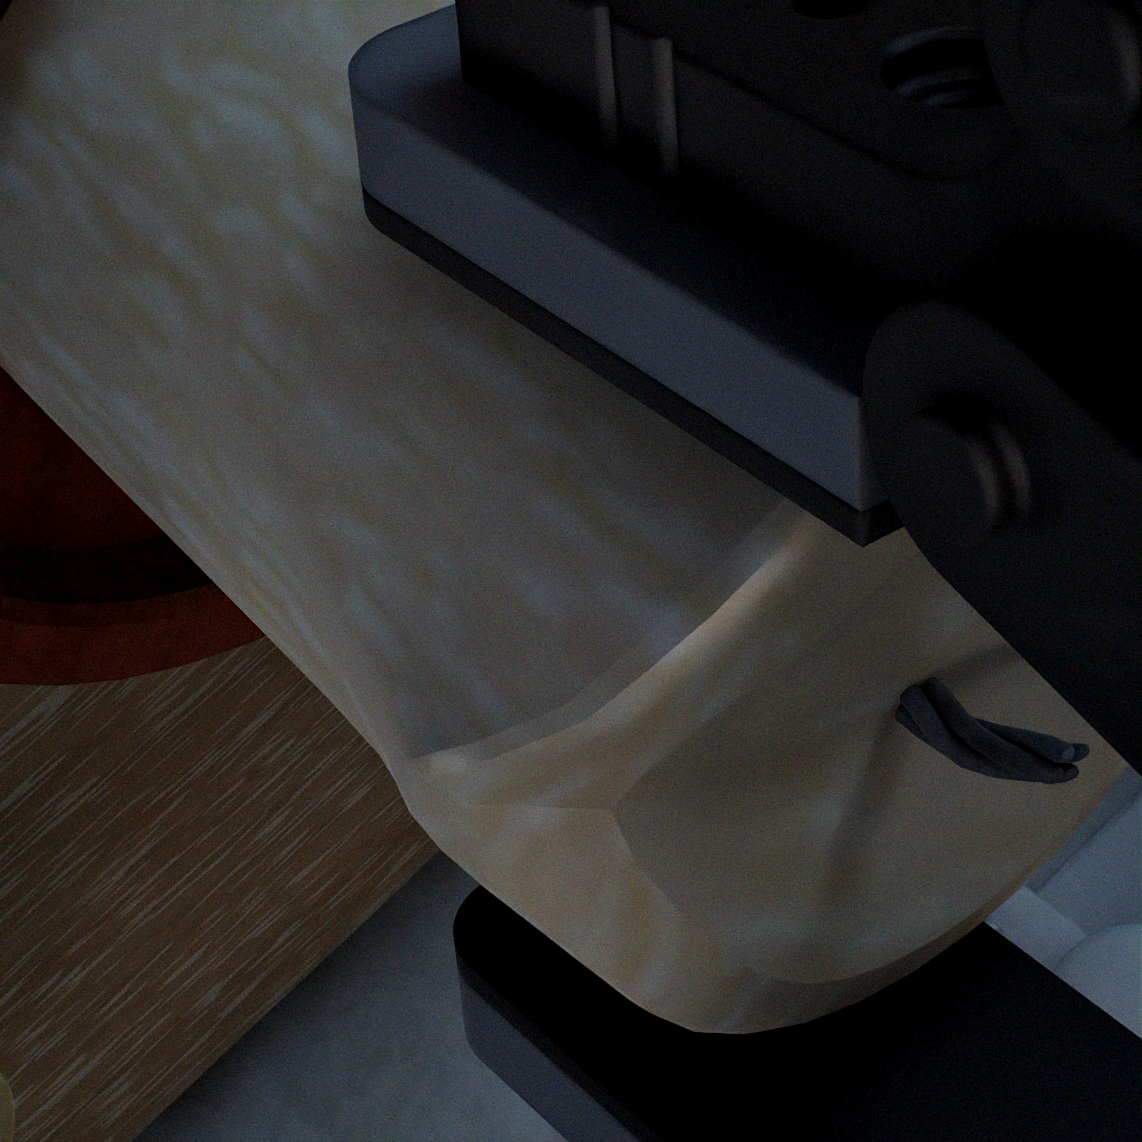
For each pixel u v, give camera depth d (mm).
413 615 151
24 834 574
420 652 150
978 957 171
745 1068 166
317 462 156
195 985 631
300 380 157
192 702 583
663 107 134
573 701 144
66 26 170
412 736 149
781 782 154
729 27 132
